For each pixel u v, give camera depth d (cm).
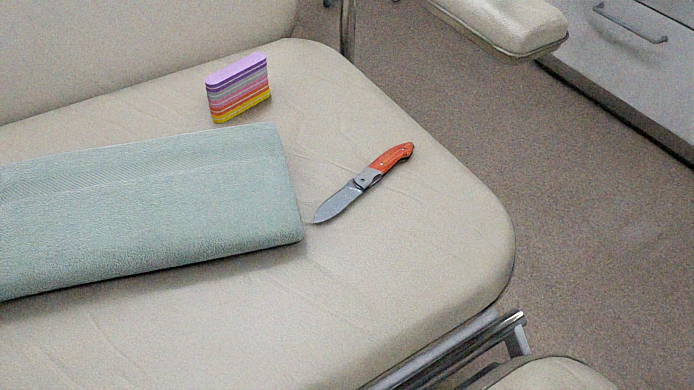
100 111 69.4
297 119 69.2
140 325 49.1
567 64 166.6
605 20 150.0
